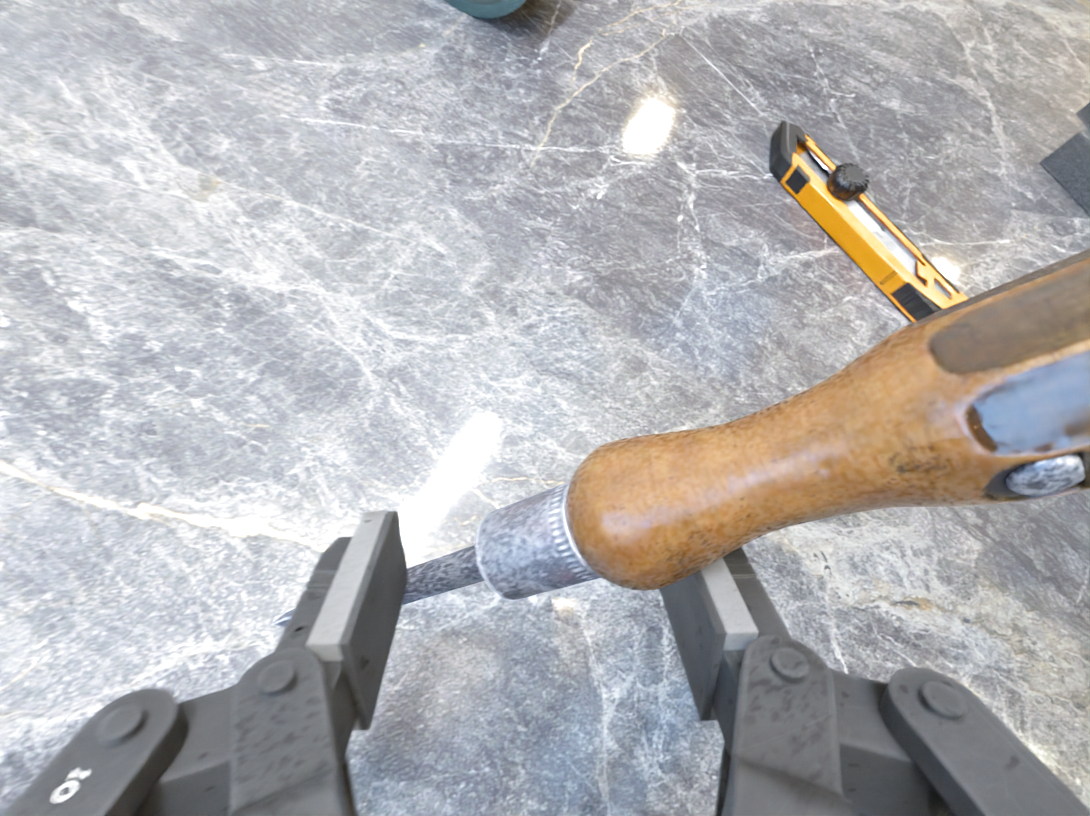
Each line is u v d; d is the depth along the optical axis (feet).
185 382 0.700
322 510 0.668
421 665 0.621
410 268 0.814
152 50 0.894
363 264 0.805
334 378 0.733
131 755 0.226
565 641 0.654
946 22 1.285
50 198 0.768
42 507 0.623
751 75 1.103
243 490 0.662
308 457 0.689
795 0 1.225
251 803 0.208
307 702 0.247
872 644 0.708
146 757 0.226
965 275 0.984
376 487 0.688
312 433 0.701
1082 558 0.803
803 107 1.091
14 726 0.547
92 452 0.653
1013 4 1.362
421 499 0.690
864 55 1.187
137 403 0.682
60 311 0.710
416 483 0.697
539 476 0.725
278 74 0.916
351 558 0.337
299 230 0.810
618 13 1.113
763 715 0.237
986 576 0.769
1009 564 0.781
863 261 0.936
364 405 0.725
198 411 0.689
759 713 0.238
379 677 0.334
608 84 1.029
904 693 0.245
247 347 0.730
